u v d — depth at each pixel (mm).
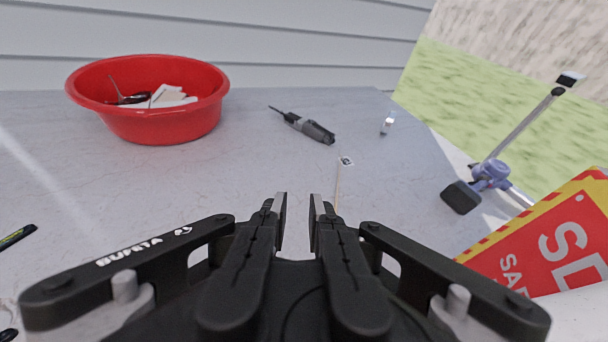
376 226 92
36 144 544
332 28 1023
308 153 695
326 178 624
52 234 399
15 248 374
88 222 425
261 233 73
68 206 442
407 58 1321
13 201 432
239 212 496
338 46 1095
